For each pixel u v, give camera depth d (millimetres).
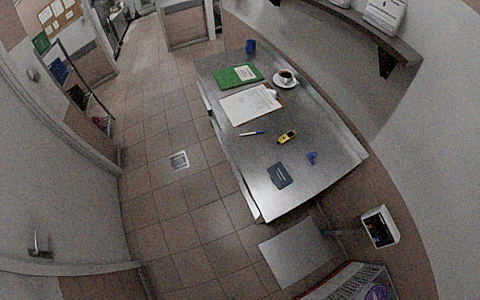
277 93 945
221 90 951
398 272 535
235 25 1573
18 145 282
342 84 710
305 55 866
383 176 631
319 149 763
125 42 3368
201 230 1285
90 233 729
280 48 1059
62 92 736
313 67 852
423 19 225
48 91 561
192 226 1297
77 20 1214
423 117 371
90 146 1047
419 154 419
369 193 749
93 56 1903
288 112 875
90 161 1073
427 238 376
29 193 307
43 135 530
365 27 306
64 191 633
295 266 1056
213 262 1142
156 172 1542
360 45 518
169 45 2686
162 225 1274
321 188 663
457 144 249
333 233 1070
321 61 774
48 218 398
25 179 301
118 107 2020
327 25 618
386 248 651
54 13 773
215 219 1343
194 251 1181
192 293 970
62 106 734
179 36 2650
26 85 319
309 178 688
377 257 731
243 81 983
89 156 1050
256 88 961
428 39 245
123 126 1836
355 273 801
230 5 1452
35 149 434
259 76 1013
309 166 717
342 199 1011
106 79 2415
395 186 566
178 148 1695
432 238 347
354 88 650
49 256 269
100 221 911
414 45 305
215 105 890
